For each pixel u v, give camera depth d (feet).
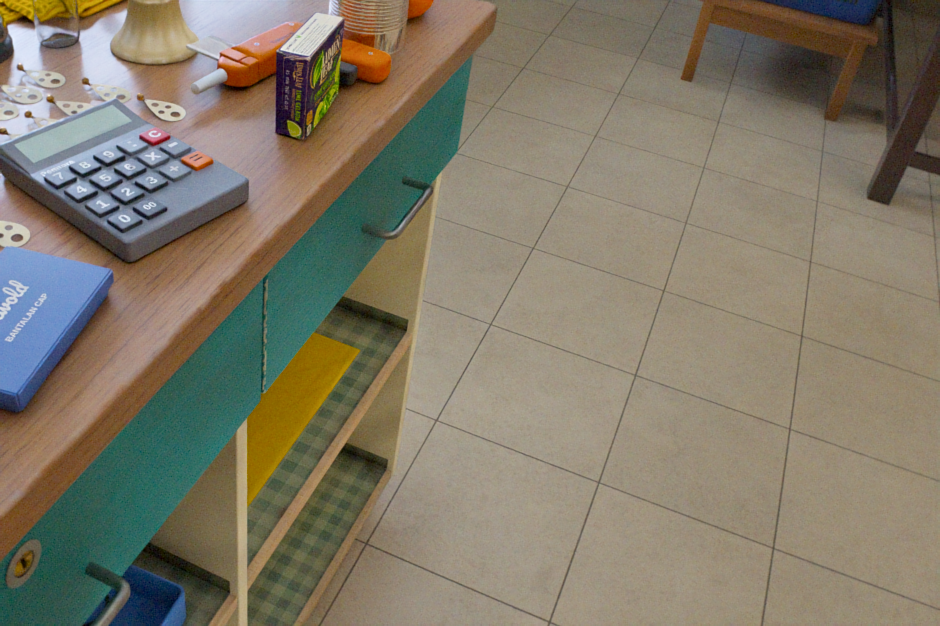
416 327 4.262
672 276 6.853
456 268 6.729
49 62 2.711
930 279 7.085
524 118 8.621
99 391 1.693
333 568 4.332
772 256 7.162
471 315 6.326
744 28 9.048
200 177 2.168
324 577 4.290
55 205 2.090
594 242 7.122
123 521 1.995
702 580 4.761
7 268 1.858
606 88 9.268
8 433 1.596
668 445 5.507
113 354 1.772
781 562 4.880
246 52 2.668
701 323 6.443
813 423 5.736
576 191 7.683
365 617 4.463
